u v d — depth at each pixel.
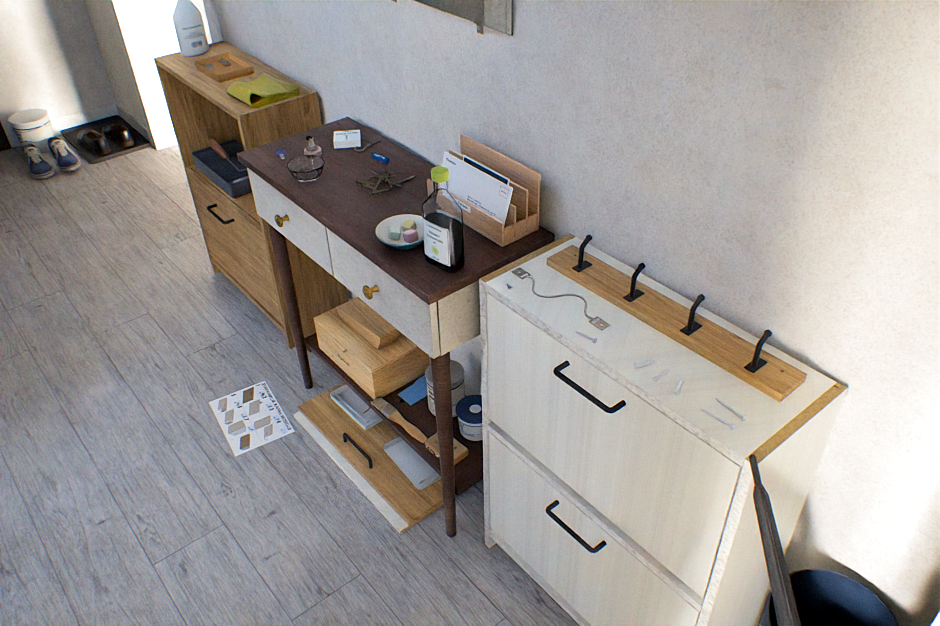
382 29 1.819
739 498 1.129
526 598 1.829
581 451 1.416
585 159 1.461
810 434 1.180
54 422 2.329
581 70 1.376
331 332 2.173
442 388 1.640
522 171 1.568
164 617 1.814
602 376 1.271
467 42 1.593
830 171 1.084
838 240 1.118
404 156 1.897
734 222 1.250
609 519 1.437
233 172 2.571
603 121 1.385
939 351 1.067
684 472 1.206
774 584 1.184
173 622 1.803
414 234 1.557
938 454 1.134
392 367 2.092
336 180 1.808
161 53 3.584
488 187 1.577
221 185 2.493
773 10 1.052
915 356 1.098
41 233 3.195
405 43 1.769
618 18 1.264
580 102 1.410
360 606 1.824
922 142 0.971
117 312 2.755
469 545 1.949
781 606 1.205
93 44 3.869
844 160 1.061
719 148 1.214
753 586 1.415
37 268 2.991
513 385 1.512
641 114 1.309
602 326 1.324
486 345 1.530
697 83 1.196
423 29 1.693
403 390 2.139
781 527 1.340
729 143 1.195
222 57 2.393
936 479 1.153
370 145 1.933
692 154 1.260
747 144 1.171
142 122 3.830
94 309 2.772
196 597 1.853
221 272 2.937
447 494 1.862
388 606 1.822
